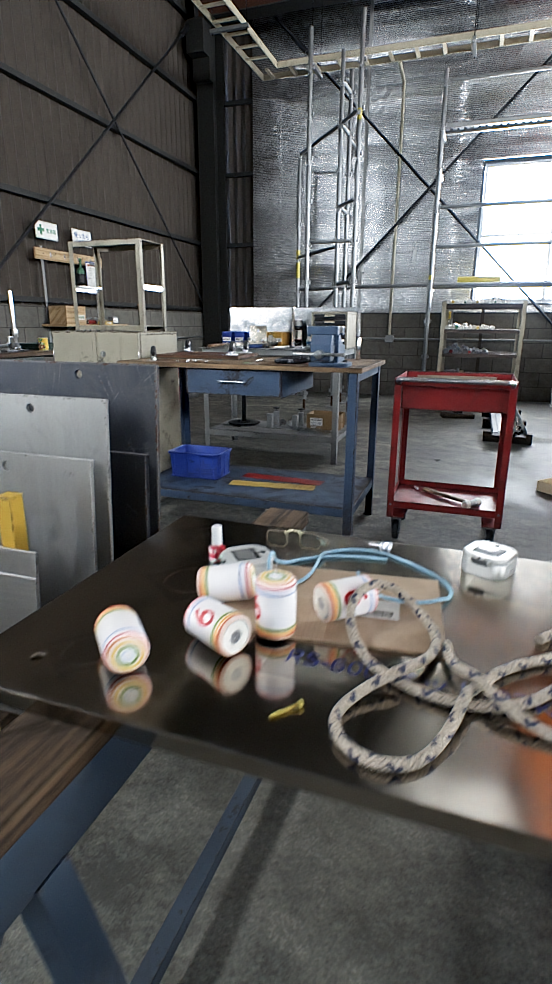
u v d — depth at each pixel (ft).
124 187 21.996
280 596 2.212
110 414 5.438
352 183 25.581
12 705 1.995
